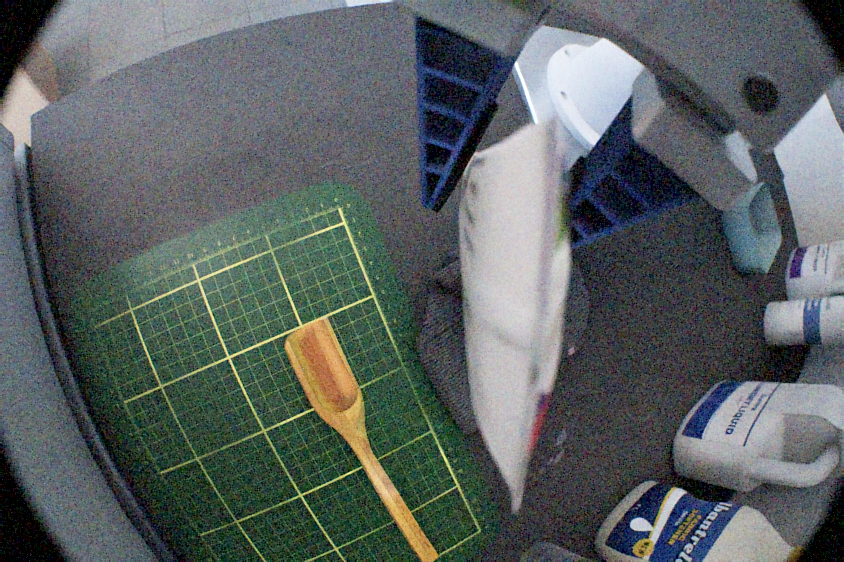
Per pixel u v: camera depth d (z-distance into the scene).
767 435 0.280
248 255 0.235
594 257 0.344
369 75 0.279
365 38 0.281
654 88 0.062
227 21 1.065
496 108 0.092
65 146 0.187
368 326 0.260
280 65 0.254
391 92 0.285
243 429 0.223
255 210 0.239
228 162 0.237
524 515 0.295
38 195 0.177
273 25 0.253
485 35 0.062
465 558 0.269
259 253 0.238
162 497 0.194
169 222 0.219
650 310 0.370
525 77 0.324
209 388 0.218
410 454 0.262
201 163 0.229
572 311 0.311
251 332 0.232
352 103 0.272
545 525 0.302
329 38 0.269
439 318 0.269
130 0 0.914
